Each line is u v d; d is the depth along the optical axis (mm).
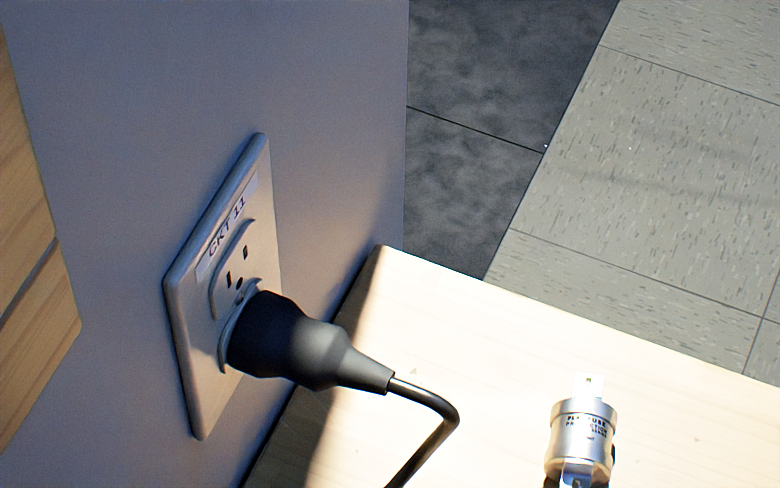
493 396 725
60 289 419
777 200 1907
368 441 710
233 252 563
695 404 725
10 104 359
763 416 722
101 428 521
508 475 701
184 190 522
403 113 757
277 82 573
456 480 699
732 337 1789
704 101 1997
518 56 2028
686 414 722
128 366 526
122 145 463
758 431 717
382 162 751
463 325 748
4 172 367
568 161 1934
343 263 745
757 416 722
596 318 1800
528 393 727
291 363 589
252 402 680
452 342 742
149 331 534
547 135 1952
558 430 690
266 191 583
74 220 448
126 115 458
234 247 564
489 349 740
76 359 482
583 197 1902
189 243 536
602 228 1876
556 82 2004
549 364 736
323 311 740
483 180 1909
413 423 716
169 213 516
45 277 408
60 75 410
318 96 624
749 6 2098
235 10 511
